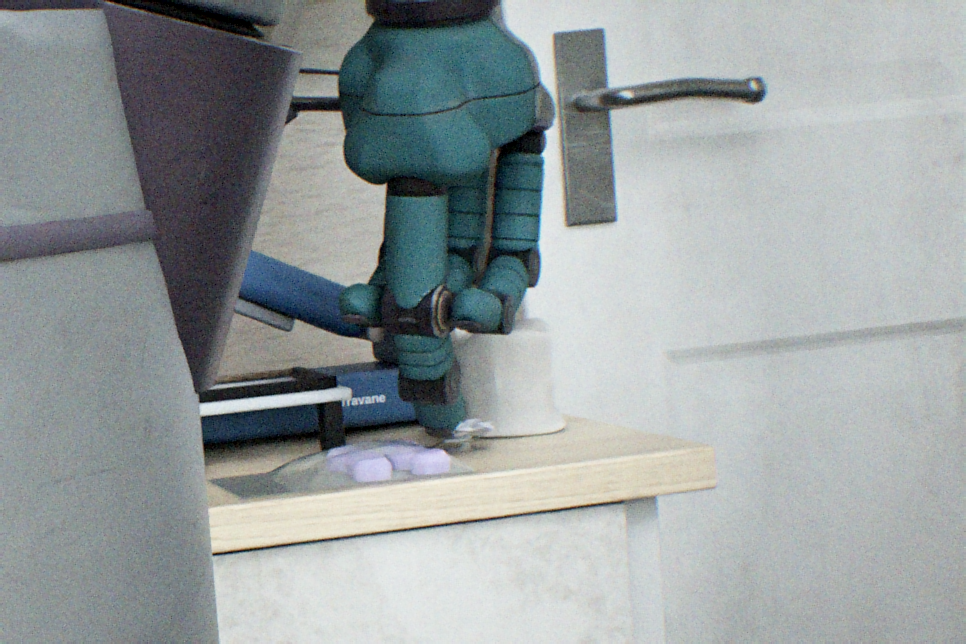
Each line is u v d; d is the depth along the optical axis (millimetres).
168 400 927
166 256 926
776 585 1953
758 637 1953
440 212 1493
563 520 1522
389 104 1467
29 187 858
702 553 1942
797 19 1919
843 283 1944
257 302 1739
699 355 1926
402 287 1500
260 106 941
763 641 1954
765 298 1930
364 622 1498
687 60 1903
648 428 1917
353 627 1497
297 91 1989
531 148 1552
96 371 883
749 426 1937
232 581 1478
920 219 1955
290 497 1472
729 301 1924
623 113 1892
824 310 1942
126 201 900
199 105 914
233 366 1996
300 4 1872
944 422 1975
